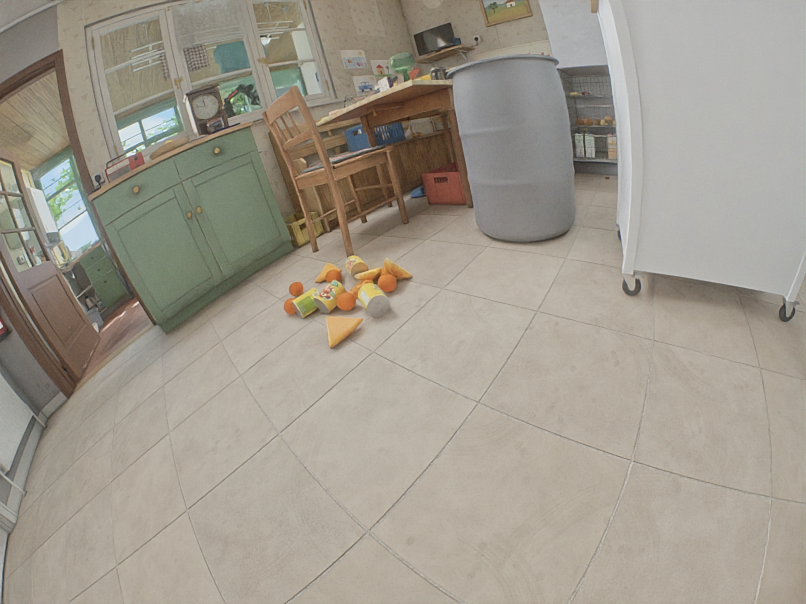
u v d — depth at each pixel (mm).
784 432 165
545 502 334
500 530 318
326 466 486
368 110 1369
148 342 1211
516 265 960
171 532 329
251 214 1486
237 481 464
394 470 457
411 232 1489
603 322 621
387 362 715
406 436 518
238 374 800
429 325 803
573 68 1445
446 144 2661
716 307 493
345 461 491
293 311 1026
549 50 1746
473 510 359
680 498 229
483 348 675
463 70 814
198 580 246
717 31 169
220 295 1461
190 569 263
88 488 375
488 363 630
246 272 1566
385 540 341
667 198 471
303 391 685
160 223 1087
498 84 761
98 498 355
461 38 2157
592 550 237
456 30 2120
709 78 250
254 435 578
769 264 322
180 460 515
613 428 394
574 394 488
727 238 396
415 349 733
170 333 1223
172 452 539
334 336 812
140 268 1042
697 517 186
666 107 361
